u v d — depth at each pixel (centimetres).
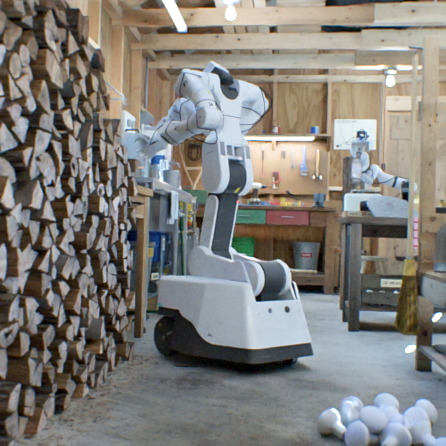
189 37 559.5
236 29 544.4
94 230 220.4
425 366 266.7
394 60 596.3
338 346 323.1
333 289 680.9
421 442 166.7
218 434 174.5
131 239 447.8
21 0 153.1
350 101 691.9
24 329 166.4
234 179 282.3
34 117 164.8
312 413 198.1
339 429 172.1
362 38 538.4
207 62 620.6
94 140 217.0
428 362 266.6
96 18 444.0
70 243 208.1
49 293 174.1
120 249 254.8
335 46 544.7
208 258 282.7
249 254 657.6
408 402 214.9
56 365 194.3
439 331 387.6
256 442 168.6
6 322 155.4
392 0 470.8
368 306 377.2
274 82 693.1
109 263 248.0
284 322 259.9
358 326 375.7
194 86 266.4
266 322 253.6
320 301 551.8
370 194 433.8
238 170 284.6
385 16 475.1
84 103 207.3
